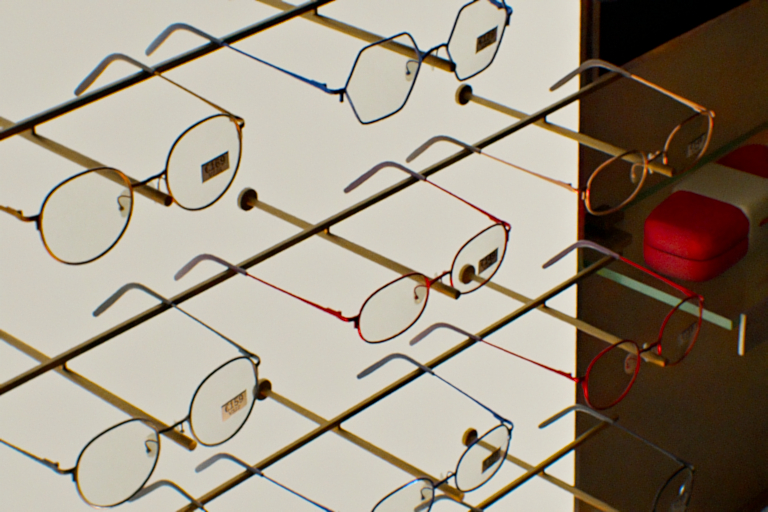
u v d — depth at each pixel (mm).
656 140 1613
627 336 1676
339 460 1370
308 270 1284
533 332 1486
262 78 1199
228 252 1226
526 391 1504
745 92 1684
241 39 1075
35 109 1083
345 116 1262
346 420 1245
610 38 1453
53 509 1191
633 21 1466
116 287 1169
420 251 1359
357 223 1303
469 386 1450
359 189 1294
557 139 1429
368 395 1370
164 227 1181
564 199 1459
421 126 1318
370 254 1153
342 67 1245
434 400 1426
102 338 1073
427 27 1290
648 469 1772
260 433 1302
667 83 1597
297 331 1296
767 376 1872
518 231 1432
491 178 1389
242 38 1075
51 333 1144
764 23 1671
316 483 1361
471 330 1430
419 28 1285
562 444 1563
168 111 1153
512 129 1269
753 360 1843
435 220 1360
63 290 1140
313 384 1325
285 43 1203
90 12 1089
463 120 1347
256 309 1261
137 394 1210
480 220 1396
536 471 1416
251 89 1195
